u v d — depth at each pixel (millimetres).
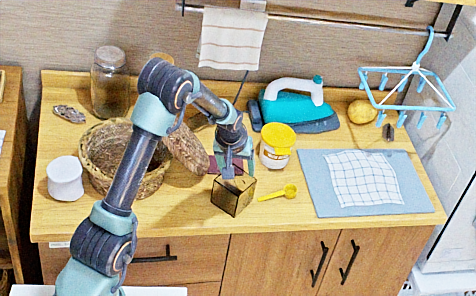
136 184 870
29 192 1624
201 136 1590
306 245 1588
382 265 1770
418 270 1888
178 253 1462
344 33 1718
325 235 1579
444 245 1773
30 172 1652
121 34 1530
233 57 1372
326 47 1736
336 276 1743
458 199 1657
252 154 1275
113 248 865
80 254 874
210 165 1514
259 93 1698
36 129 1667
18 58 1502
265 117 1647
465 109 1615
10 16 1421
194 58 1640
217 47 1340
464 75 1617
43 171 1367
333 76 1822
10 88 1446
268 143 1519
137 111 839
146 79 829
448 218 1707
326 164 1639
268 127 1561
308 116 1712
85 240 868
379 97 1907
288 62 1737
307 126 1725
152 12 1509
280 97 1671
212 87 1697
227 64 1382
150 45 1575
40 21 1449
